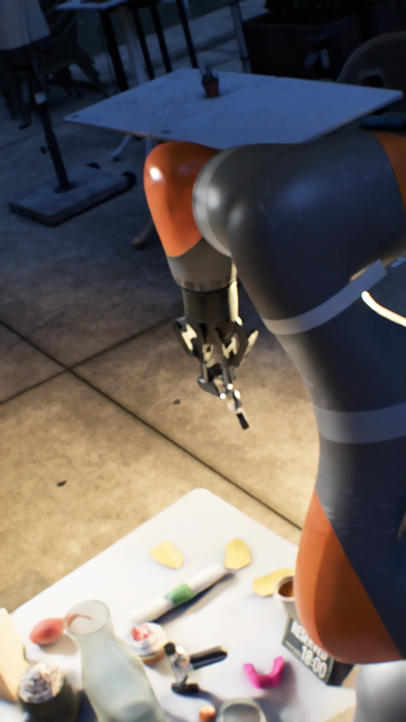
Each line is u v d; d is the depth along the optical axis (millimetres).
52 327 4132
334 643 948
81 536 2863
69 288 4442
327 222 801
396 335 861
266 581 1552
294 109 3616
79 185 5455
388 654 938
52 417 3494
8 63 4995
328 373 861
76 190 5390
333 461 910
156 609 1528
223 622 1500
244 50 4665
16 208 5502
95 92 7750
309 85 3867
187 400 3381
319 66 4527
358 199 803
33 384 3739
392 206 814
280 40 5396
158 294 4164
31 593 2565
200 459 3064
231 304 1304
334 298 824
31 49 4905
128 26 5431
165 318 3955
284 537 2652
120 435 3289
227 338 1333
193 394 3406
